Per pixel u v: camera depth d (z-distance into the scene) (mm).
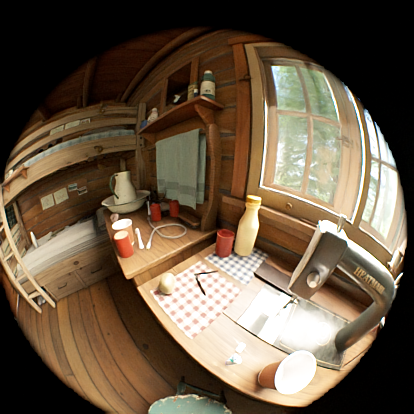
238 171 430
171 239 495
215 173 461
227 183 508
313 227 283
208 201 576
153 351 575
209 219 548
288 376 72
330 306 192
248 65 150
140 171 967
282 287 284
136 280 371
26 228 505
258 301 264
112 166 1397
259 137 320
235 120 354
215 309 254
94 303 793
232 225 581
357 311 112
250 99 261
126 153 1144
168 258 427
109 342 531
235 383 99
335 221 233
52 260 580
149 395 230
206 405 115
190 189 546
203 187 538
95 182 1301
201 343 183
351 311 131
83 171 1095
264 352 150
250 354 153
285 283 296
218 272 357
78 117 333
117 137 683
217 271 358
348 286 214
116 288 1011
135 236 502
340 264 105
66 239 743
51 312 434
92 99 554
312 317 187
